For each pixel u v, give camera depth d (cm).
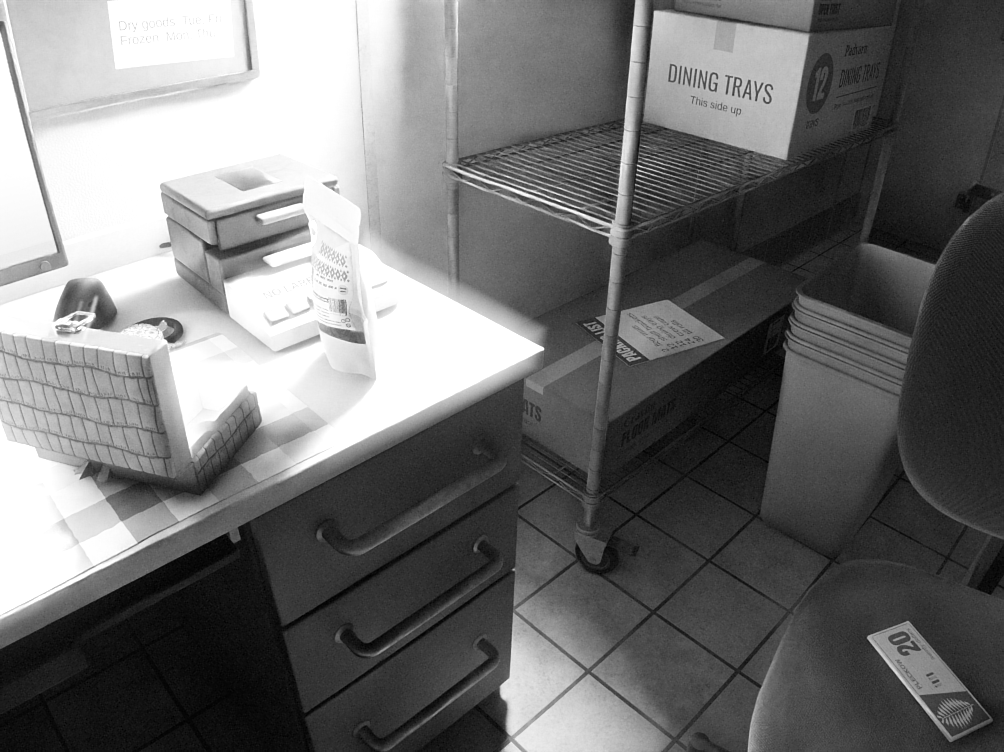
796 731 75.6
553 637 144.9
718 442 199.0
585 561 158.4
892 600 90.2
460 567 104.5
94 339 60.2
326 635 89.4
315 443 75.9
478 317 99.5
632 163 112.5
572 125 177.9
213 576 99.5
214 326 96.2
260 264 97.5
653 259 229.0
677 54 161.8
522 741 125.6
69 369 60.6
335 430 77.9
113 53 100.2
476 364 89.6
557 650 142.2
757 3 147.7
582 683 135.9
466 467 95.7
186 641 140.9
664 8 184.1
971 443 82.2
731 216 254.5
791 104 147.4
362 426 78.7
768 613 149.9
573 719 129.4
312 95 127.0
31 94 94.7
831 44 147.7
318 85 127.0
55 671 62.7
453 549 101.4
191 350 90.8
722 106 158.9
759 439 200.3
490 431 96.2
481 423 94.2
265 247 97.0
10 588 57.9
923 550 164.5
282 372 87.2
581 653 141.7
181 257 103.3
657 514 175.2
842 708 77.2
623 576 158.7
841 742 73.9
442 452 91.0
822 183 301.7
